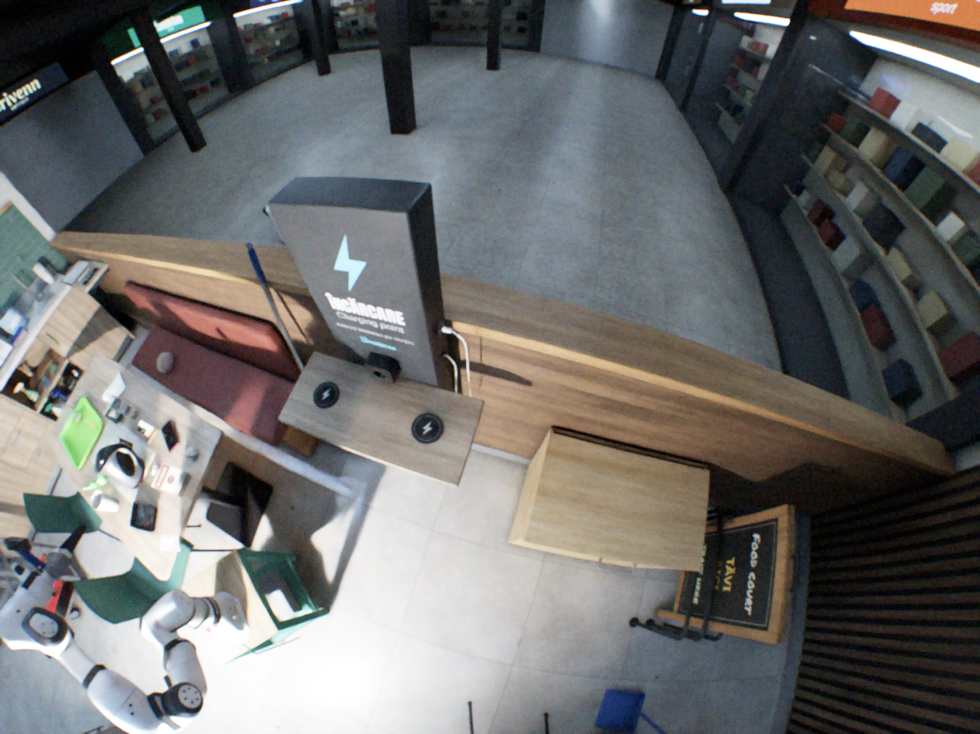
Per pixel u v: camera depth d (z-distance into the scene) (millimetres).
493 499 1756
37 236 1200
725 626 902
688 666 1248
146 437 1037
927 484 764
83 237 1260
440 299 788
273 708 1059
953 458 656
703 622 1003
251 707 1034
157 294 1337
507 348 955
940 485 686
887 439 721
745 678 1154
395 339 836
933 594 536
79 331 1570
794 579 1426
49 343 1311
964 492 555
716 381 819
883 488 962
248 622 909
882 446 709
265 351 1359
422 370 943
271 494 1684
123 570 1266
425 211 547
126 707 290
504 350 968
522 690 1241
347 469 1796
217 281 1089
